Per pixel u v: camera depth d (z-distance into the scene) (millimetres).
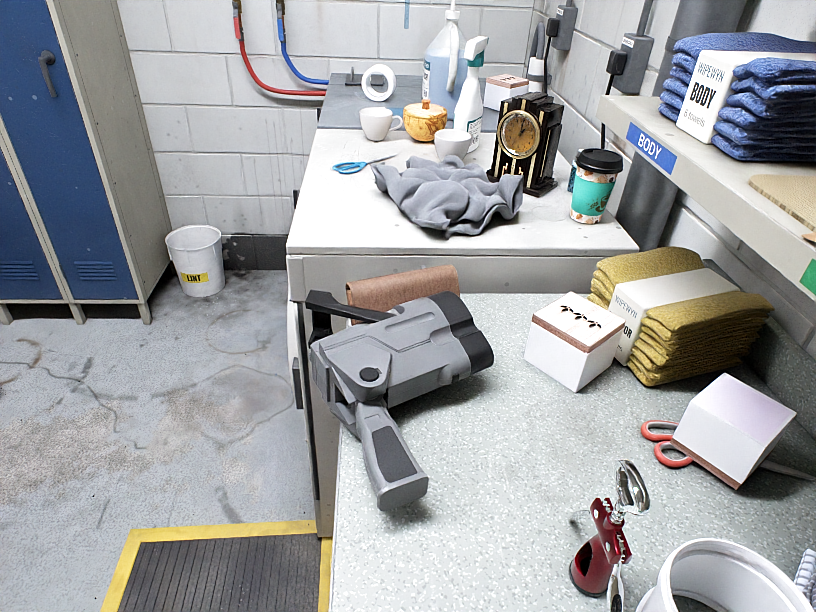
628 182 1081
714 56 587
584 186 1035
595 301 887
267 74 2163
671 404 782
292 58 2134
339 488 642
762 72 515
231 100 2215
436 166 1153
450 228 1023
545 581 560
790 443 730
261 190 2453
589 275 1037
